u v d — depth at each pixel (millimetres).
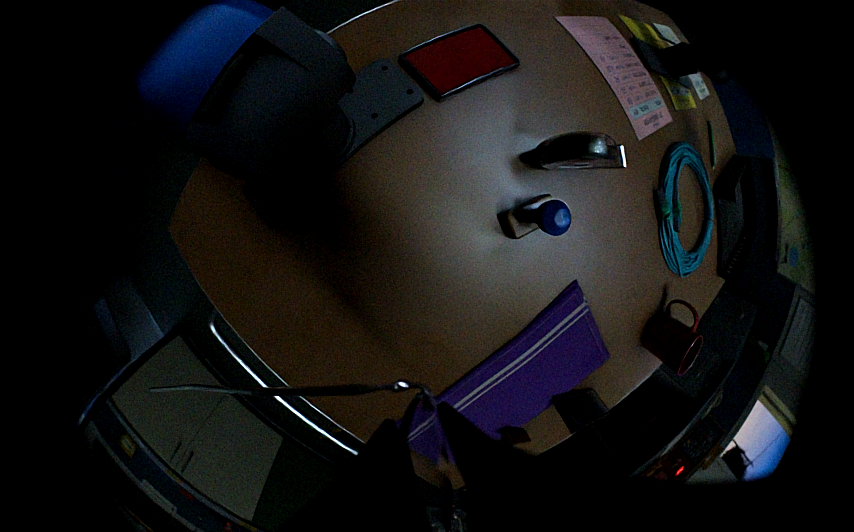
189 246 177
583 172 192
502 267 230
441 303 240
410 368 271
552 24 103
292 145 75
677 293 273
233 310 220
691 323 316
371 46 122
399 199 195
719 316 903
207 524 420
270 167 73
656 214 212
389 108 149
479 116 167
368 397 287
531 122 169
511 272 233
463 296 239
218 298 211
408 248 214
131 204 478
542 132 174
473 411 311
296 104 58
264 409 1272
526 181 195
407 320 245
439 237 213
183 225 163
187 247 176
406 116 163
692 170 178
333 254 209
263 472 941
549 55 130
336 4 337
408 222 205
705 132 135
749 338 627
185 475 439
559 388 313
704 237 217
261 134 57
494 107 163
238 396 1181
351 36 111
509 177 193
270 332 237
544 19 100
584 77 139
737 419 511
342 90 71
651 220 216
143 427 339
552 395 317
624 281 250
